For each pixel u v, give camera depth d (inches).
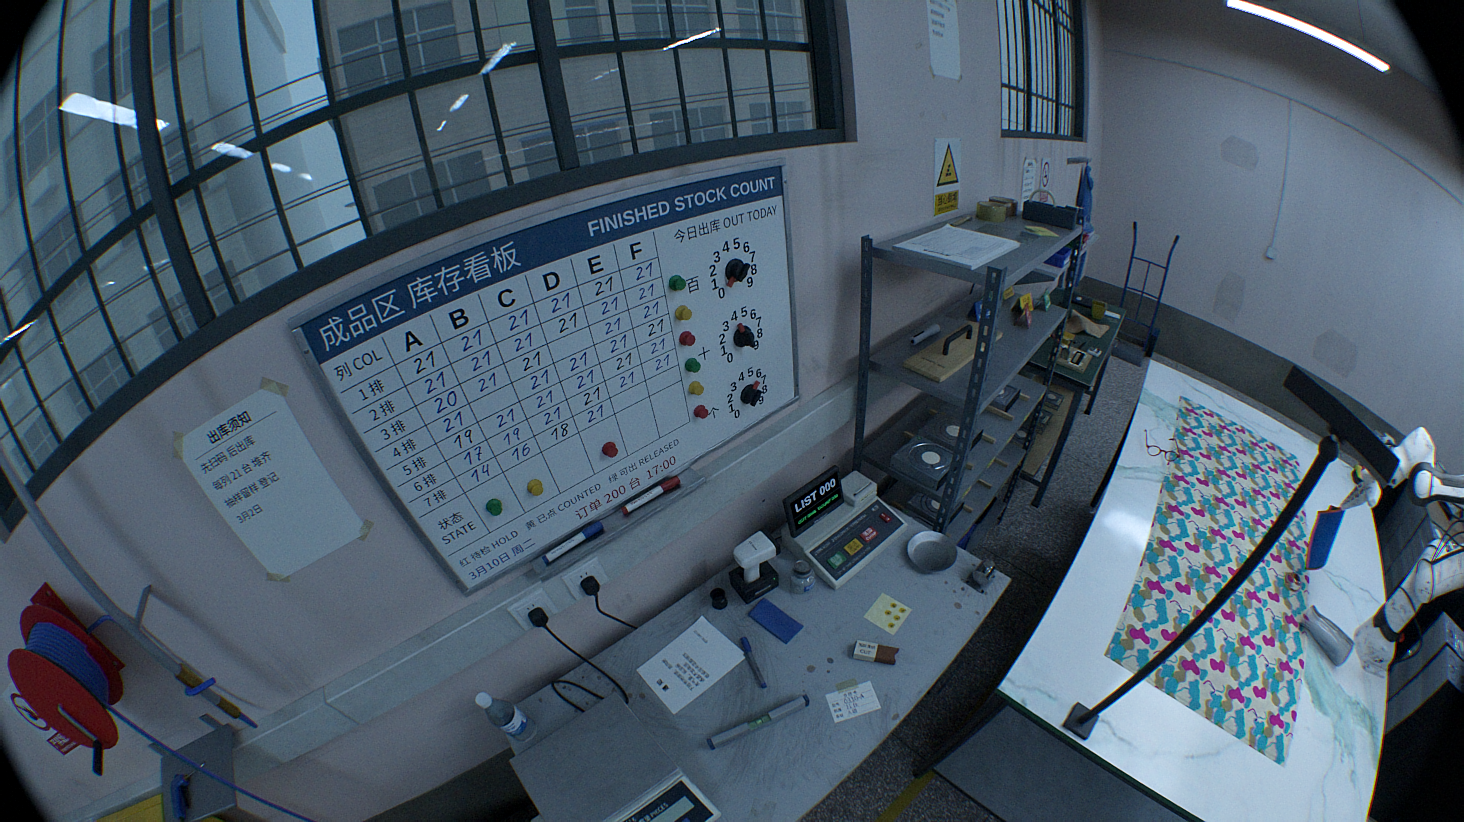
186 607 15.79
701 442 40.49
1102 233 121.95
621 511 37.07
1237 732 15.81
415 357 22.84
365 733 28.48
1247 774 12.41
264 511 19.25
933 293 58.26
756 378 41.64
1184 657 23.63
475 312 24.20
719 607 43.31
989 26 44.01
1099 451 91.22
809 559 45.00
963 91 45.59
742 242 34.36
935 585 41.89
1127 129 95.85
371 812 31.15
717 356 37.59
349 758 27.81
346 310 19.28
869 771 50.09
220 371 15.51
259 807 20.63
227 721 18.43
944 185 50.10
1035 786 36.27
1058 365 68.97
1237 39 45.51
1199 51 59.57
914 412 61.30
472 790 40.22
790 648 39.09
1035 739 41.28
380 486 24.34
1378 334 39.89
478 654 31.96
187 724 15.34
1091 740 21.93
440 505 27.12
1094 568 33.88
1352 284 45.79
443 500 27.15
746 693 35.98
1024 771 38.37
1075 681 26.21
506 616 32.46
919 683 34.03
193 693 12.66
